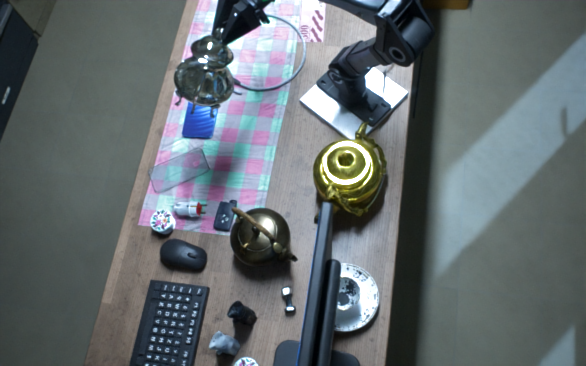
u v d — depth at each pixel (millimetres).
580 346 1973
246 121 1430
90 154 2532
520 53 2471
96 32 2811
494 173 2267
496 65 2461
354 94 1341
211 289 1270
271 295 1248
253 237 1204
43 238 2396
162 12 2809
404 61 1054
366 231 1280
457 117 2385
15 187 2512
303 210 1318
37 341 2219
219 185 1369
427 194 2267
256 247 1197
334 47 1488
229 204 1333
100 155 2524
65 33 2834
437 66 2495
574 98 2354
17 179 2528
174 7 2812
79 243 2366
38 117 2649
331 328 844
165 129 1450
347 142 1223
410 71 1431
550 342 1991
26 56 2742
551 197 2199
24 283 2324
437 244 2182
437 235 2196
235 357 1204
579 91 2364
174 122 1455
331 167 1193
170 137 1439
